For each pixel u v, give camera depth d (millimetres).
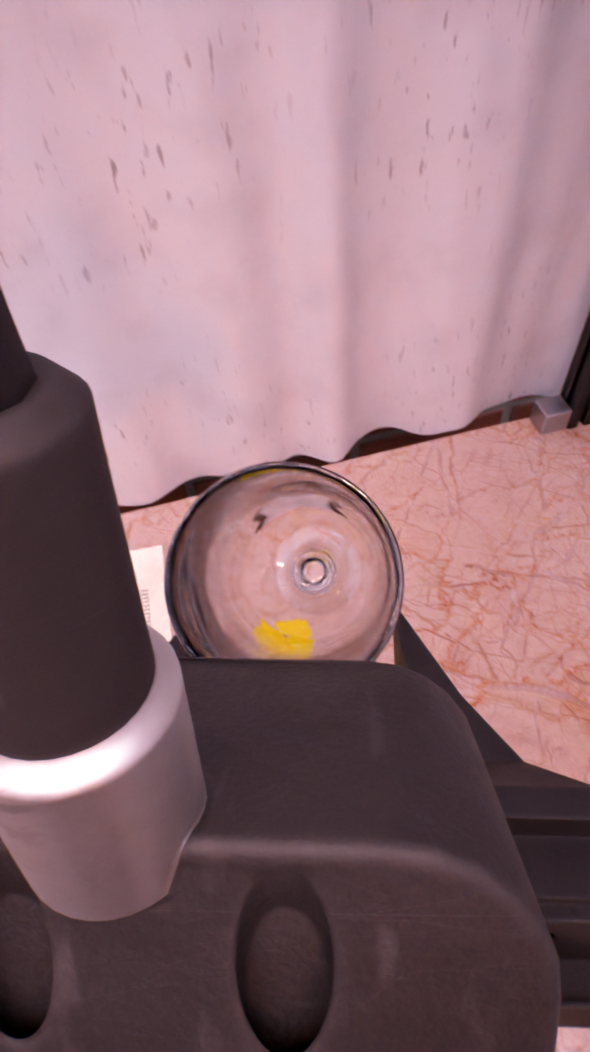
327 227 487
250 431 629
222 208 460
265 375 591
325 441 666
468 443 694
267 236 499
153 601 598
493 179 497
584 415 692
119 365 541
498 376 690
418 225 528
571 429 698
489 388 697
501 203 514
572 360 657
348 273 528
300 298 543
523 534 621
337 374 598
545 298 628
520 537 619
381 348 626
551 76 458
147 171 439
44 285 470
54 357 521
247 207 471
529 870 111
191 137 420
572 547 609
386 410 695
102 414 569
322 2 378
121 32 375
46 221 436
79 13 368
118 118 413
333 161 450
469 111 455
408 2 409
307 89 416
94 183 438
